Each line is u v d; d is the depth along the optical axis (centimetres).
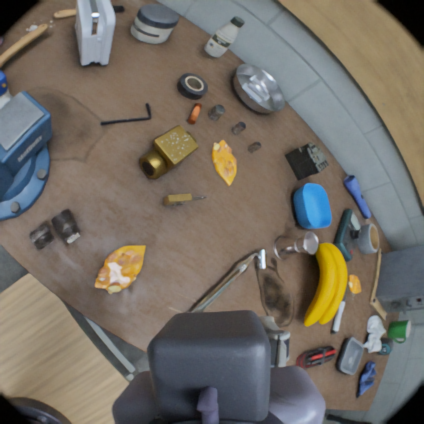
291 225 51.1
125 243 33.5
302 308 47.7
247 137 50.7
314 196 55.5
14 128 20.1
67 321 39.1
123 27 41.7
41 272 26.4
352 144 62.6
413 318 115.6
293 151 53.1
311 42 45.1
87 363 38.4
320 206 54.9
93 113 34.9
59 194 30.0
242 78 54.0
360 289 61.1
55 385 33.0
